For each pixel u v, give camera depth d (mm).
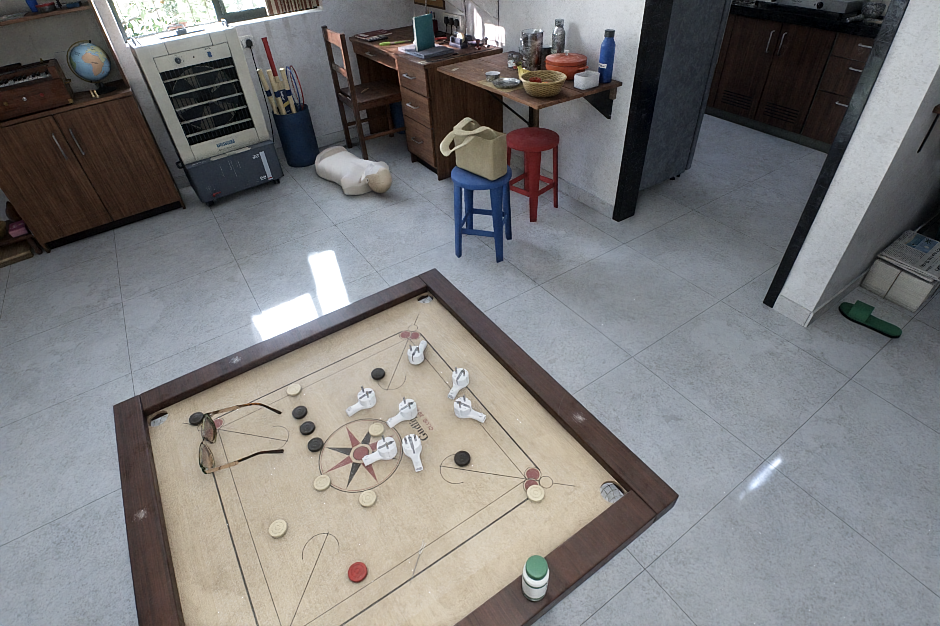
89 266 2698
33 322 2335
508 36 2899
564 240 2641
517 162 3335
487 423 997
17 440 1785
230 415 1043
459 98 3012
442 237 2724
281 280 2492
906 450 1571
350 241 2742
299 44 3358
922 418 1661
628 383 1865
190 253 2740
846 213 1732
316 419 1025
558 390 1026
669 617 1251
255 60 3257
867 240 1915
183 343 2163
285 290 2425
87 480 1643
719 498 1493
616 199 2694
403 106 3224
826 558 1332
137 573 771
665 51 2393
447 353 1154
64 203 2741
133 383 1989
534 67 2525
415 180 3290
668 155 2887
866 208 1668
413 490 891
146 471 920
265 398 1075
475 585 760
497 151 2171
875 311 2094
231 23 3158
